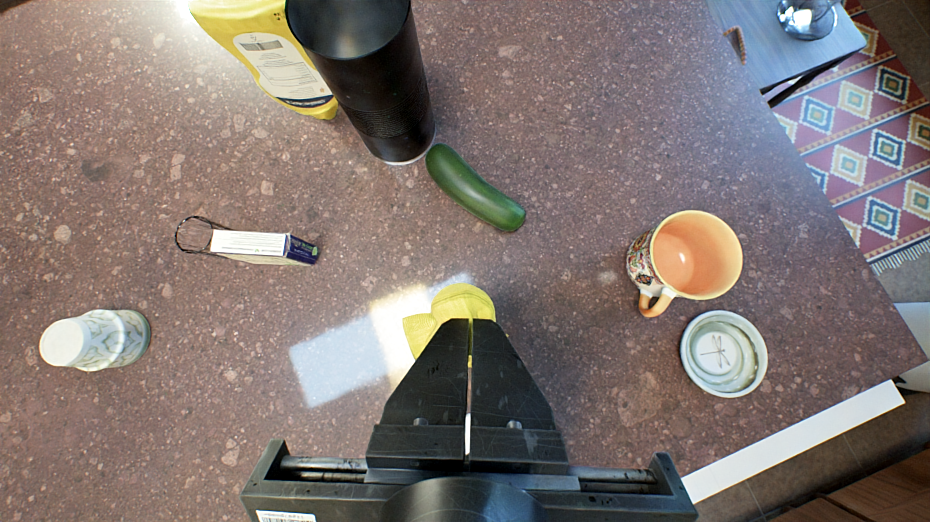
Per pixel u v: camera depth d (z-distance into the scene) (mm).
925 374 951
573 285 440
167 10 517
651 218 452
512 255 448
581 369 424
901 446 1054
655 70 486
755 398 415
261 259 407
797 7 711
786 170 459
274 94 405
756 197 454
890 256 1146
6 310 450
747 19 709
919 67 1251
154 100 494
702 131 470
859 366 418
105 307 448
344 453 414
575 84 485
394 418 142
